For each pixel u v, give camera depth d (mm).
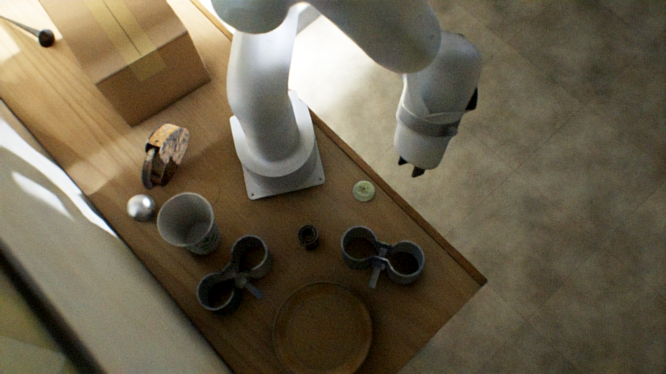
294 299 906
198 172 998
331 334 898
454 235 1704
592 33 1911
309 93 1875
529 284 1651
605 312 1621
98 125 1033
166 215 878
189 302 925
